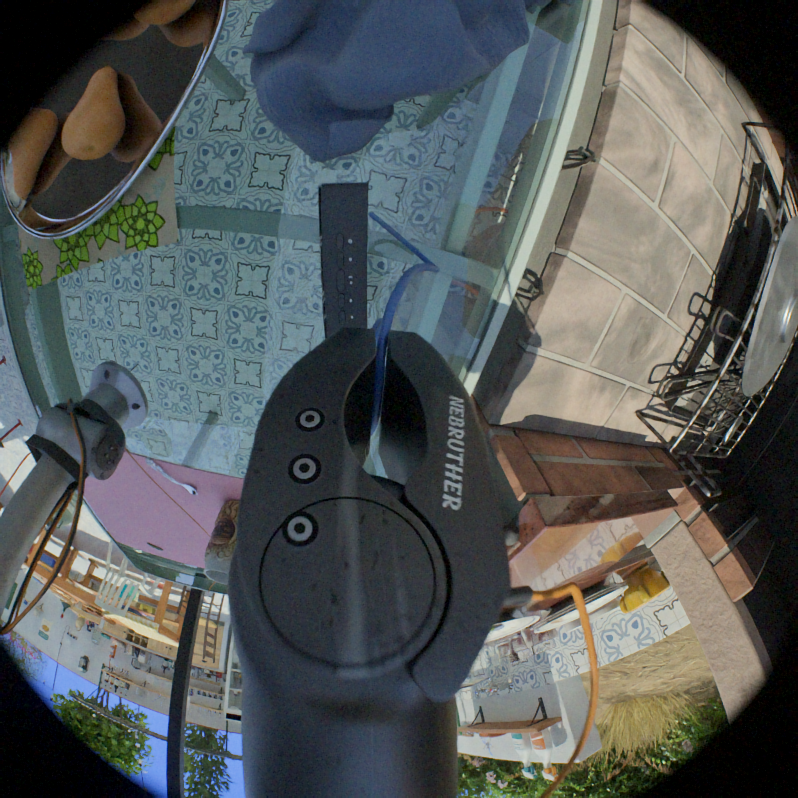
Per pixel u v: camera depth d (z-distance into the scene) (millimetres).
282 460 68
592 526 257
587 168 210
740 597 188
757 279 259
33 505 123
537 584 349
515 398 349
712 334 294
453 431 80
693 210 210
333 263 204
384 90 134
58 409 200
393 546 58
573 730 496
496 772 1642
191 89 118
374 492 66
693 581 296
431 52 108
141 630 1730
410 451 104
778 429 351
